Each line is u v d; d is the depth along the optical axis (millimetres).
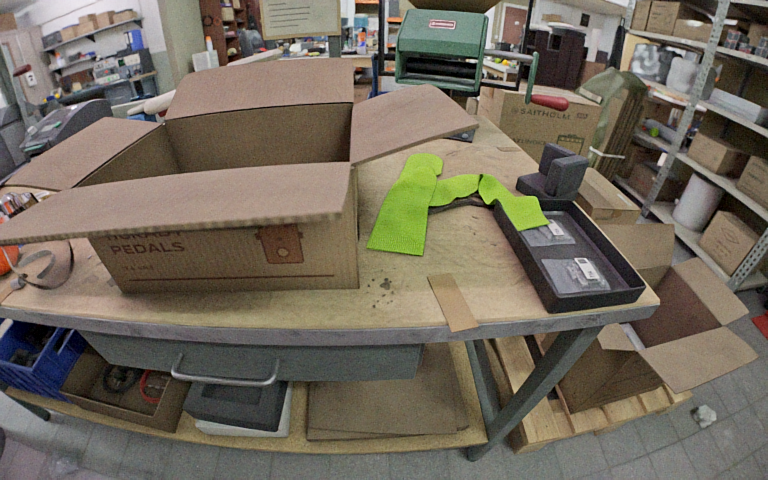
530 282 345
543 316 308
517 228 418
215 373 380
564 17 6606
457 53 572
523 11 6587
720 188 1579
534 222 422
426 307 316
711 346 585
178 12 3644
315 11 714
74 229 136
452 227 430
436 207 454
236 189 188
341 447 714
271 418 643
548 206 453
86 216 156
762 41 933
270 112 411
